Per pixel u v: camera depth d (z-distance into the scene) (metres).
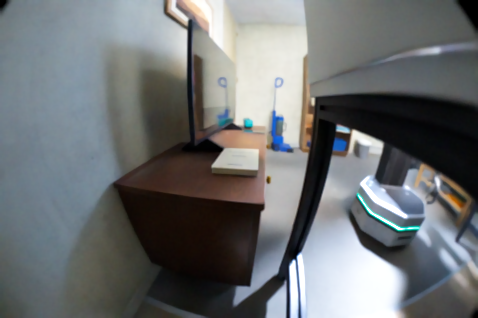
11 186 0.092
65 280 0.179
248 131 0.973
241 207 0.317
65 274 0.186
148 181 0.389
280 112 2.360
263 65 2.105
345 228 0.817
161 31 0.461
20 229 0.100
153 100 0.538
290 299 0.324
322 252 0.686
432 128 0.050
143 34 0.379
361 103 0.141
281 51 1.951
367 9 0.060
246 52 2.062
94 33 0.206
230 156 0.506
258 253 0.729
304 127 2.136
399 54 0.052
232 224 0.354
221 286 0.562
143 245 0.497
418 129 0.066
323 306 0.420
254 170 0.413
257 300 0.496
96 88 0.284
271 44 1.932
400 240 0.522
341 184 1.339
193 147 0.625
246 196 0.329
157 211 0.392
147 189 0.354
